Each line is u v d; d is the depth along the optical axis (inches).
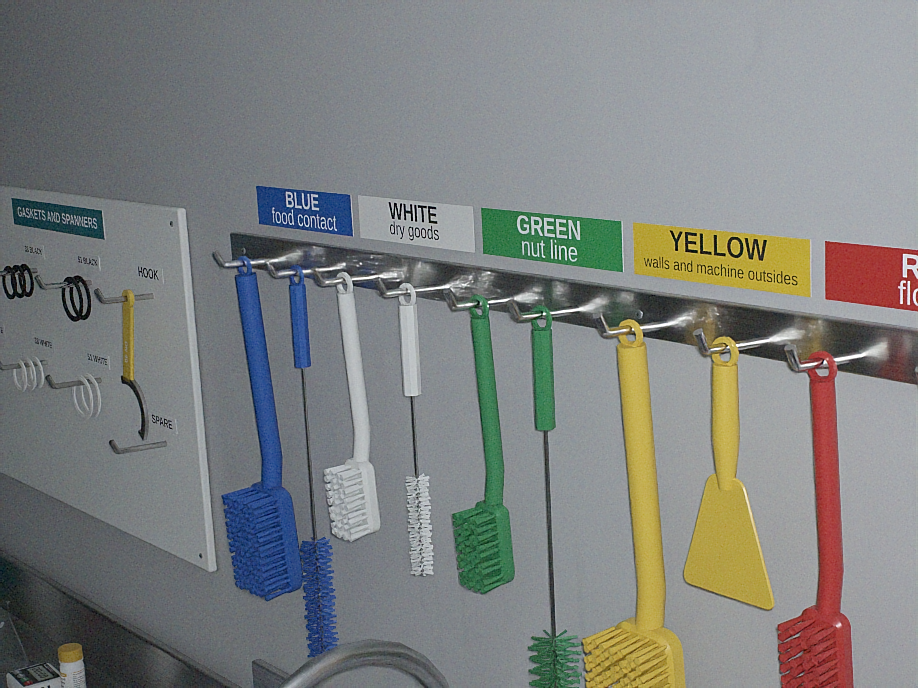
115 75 81.00
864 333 45.72
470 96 58.91
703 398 52.09
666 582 54.98
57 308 90.03
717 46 49.08
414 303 60.03
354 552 70.66
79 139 85.54
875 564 47.62
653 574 52.60
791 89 47.10
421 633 67.53
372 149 64.39
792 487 49.70
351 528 65.12
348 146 65.70
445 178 60.93
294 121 68.59
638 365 50.81
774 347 48.49
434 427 64.26
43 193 88.93
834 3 45.37
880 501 47.08
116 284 83.55
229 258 75.00
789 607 50.66
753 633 52.10
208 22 72.87
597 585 57.91
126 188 82.16
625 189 53.31
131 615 90.66
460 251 60.96
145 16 77.46
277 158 70.17
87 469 90.52
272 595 71.09
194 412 79.07
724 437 47.71
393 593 68.72
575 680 56.77
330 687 74.33
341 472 64.40
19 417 97.24
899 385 45.83
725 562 48.91
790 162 47.59
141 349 82.53
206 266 76.88
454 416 63.06
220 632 82.25
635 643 52.42
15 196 92.04
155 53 77.30
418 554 62.46
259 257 71.60
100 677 91.90
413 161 62.35
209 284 76.94
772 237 48.26
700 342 46.71
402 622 68.55
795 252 47.66
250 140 71.71
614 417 55.66
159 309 80.17
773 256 48.36
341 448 70.05
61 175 88.10
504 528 58.12
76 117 85.38
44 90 87.98
